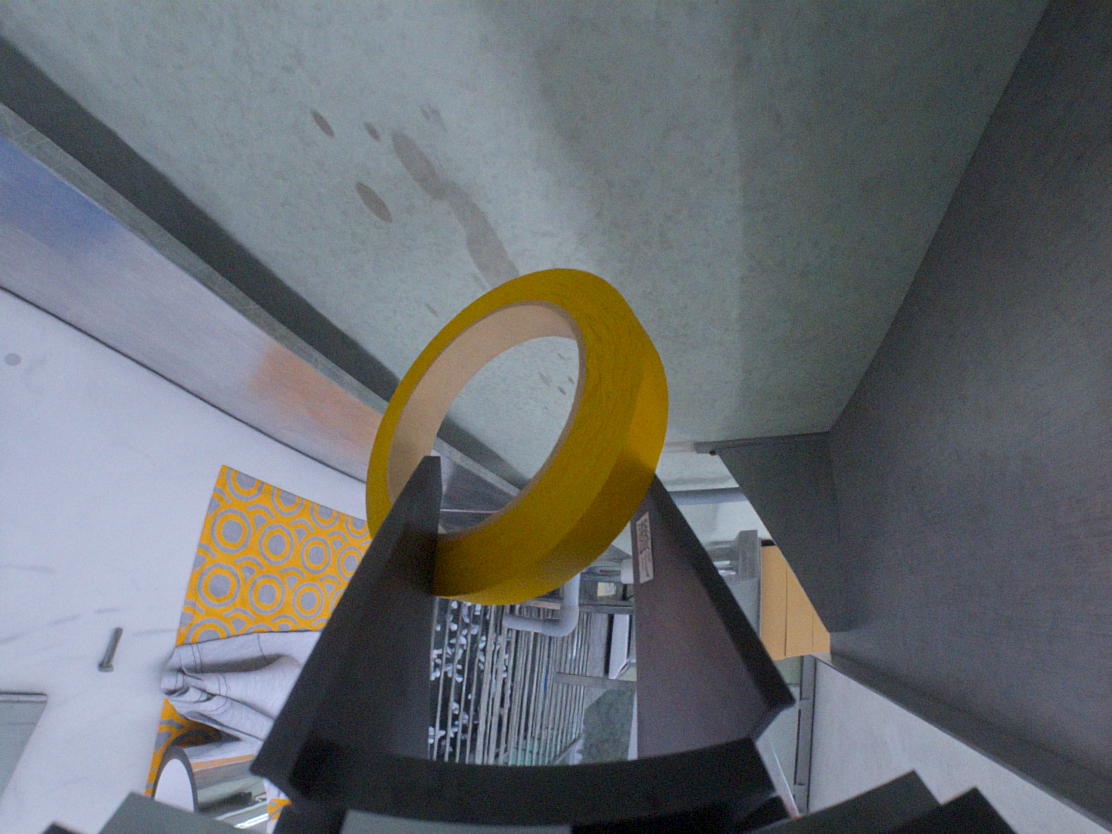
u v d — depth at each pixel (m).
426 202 0.162
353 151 0.132
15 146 0.054
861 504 0.253
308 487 0.379
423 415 0.141
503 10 0.082
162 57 0.076
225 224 0.161
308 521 0.371
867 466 0.243
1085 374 0.060
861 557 0.244
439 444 0.309
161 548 0.210
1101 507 0.055
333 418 0.266
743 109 0.104
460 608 0.621
